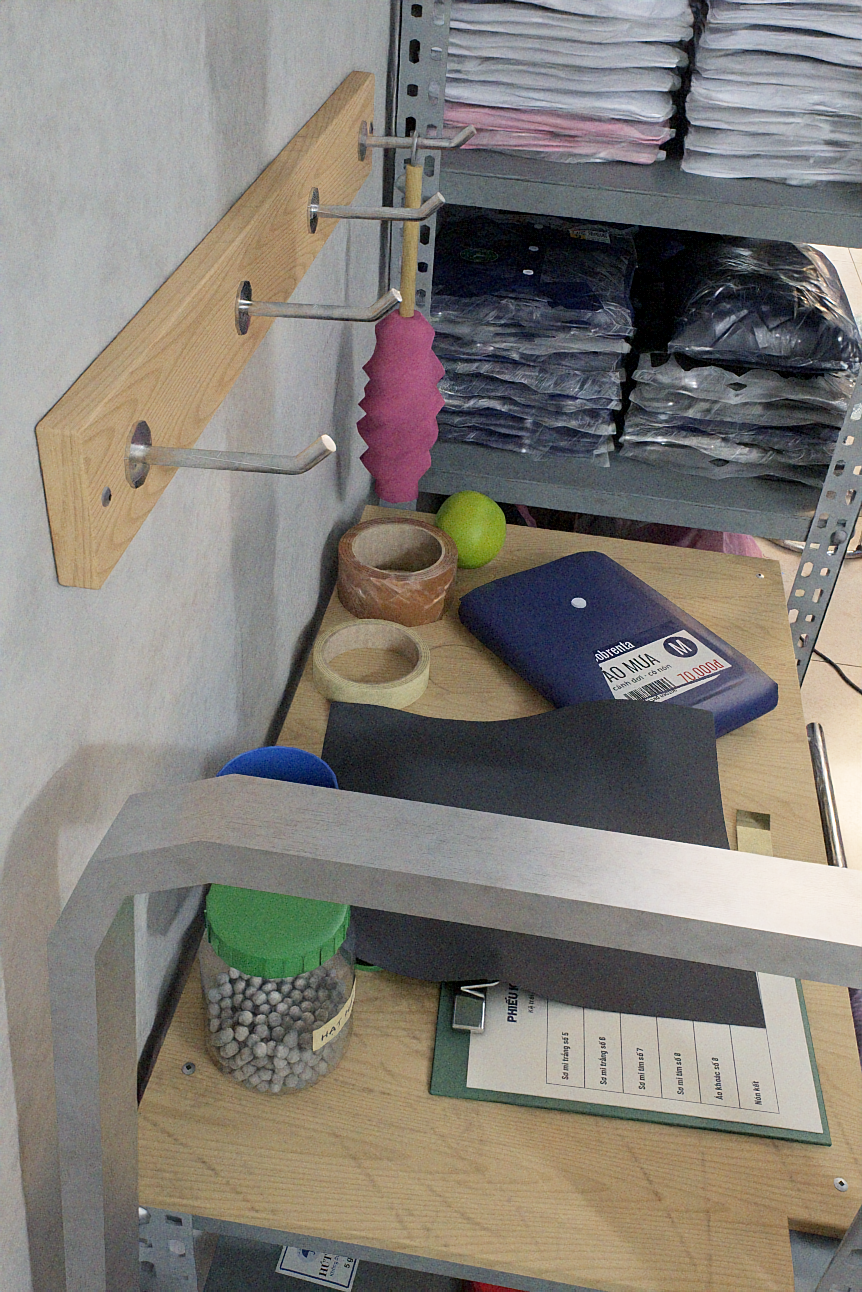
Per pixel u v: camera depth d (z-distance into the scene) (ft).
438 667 3.238
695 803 2.849
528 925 1.314
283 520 2.864
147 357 1.599
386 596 3.301
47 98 1.340
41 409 1.434
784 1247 2.053
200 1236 3.127
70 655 1.636
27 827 1.575
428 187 3.536
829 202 3.481
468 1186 2.097
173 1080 2.219
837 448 3.836
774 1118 2.227
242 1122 2.162
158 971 2.328
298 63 2.405
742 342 3.978
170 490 1.968
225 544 2.363
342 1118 2.181
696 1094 2.255
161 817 1.394
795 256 4.196
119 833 1.392
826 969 1.286
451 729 3.031
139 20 1.570
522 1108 2.221
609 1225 2.060
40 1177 1.830
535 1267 1.999
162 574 1.989
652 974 2.462
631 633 3.234
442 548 3.418
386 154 3.573
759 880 1.346
